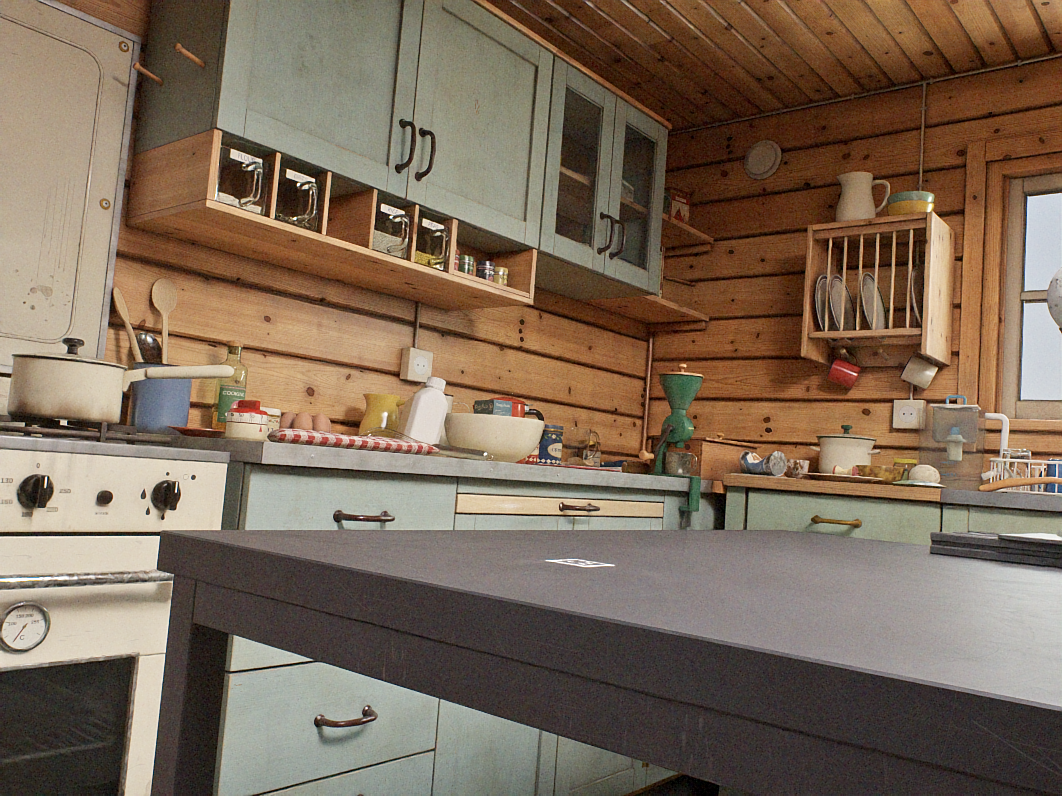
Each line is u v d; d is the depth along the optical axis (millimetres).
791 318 2955
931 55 2617
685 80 2907
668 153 3332
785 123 3047
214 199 1616
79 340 1411
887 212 2649
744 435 3014
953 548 1244
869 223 2587
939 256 2531
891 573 873
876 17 2452
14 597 1113
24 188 1633
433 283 2132
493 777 1799
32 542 1129
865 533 2158
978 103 2660
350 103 1854
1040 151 2528
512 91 2244
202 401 1926
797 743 401
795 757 400
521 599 501
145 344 1815
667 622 460
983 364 2573
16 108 1621
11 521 1121
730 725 421
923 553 1256
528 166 2293
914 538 2087
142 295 1822
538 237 2315
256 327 2026
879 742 369
